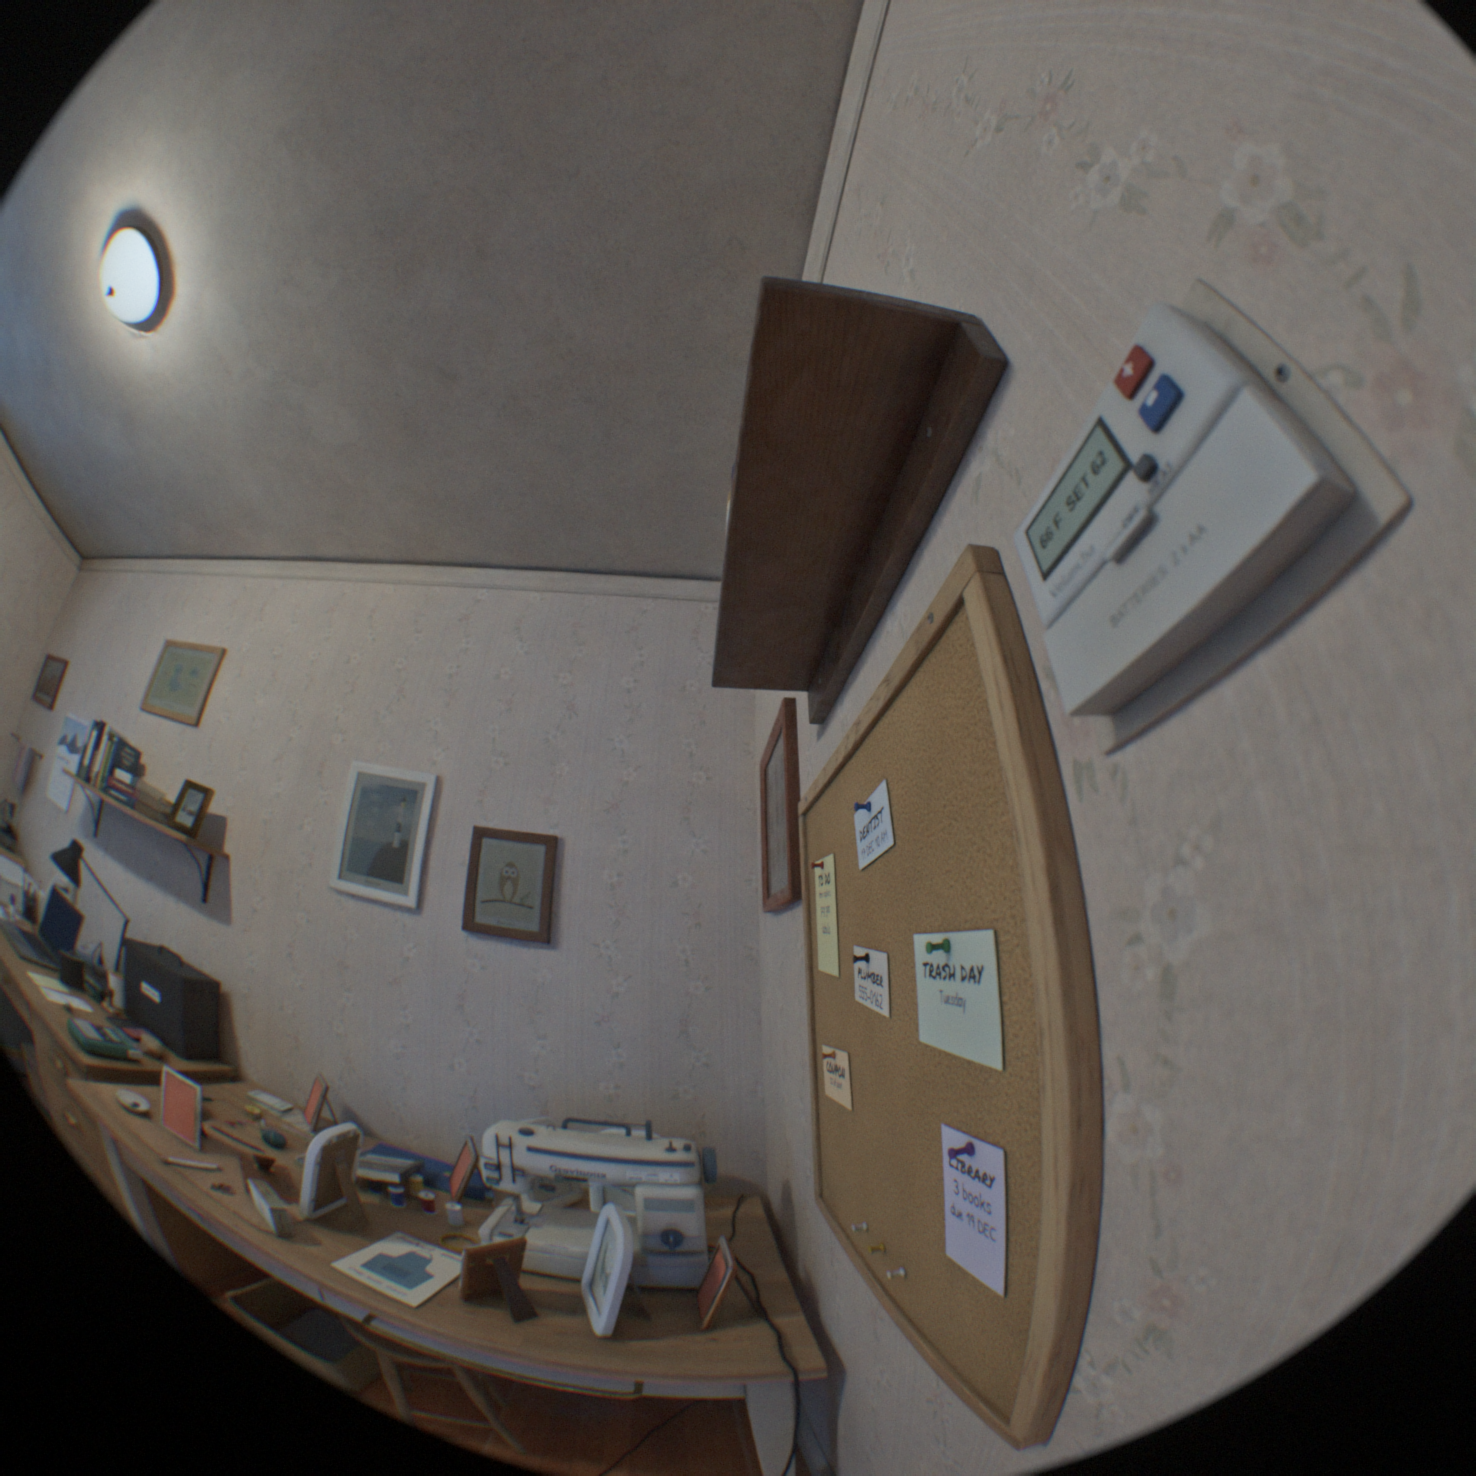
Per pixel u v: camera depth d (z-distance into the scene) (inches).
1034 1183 5.30
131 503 40.61
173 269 20.13
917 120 15.09
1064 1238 3.78
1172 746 6.12
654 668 59.66
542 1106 32.52
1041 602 7.97
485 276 32.98
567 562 62.86
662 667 59.89
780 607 21.37
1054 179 7.99
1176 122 4.43
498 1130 20.49
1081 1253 3.50
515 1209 18.20
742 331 39.98
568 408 44.91
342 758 46.29
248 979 29.30
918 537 15.59
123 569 48.20
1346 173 2.19
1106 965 6.42
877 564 17.48
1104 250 7.06
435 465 48.36
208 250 21.00
